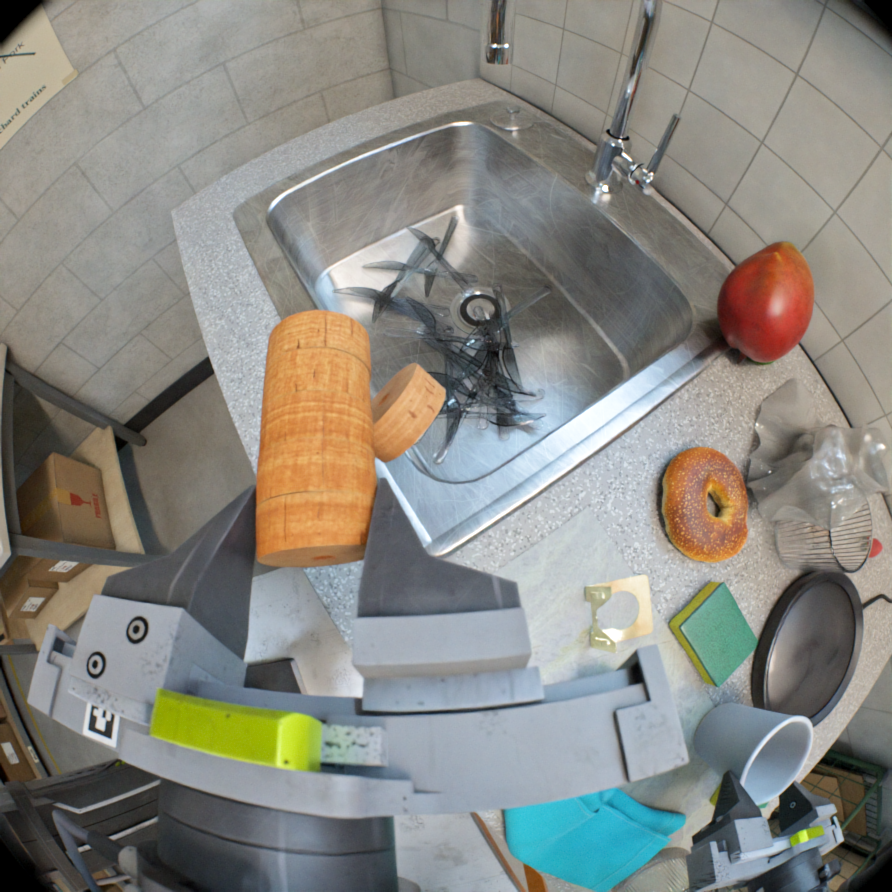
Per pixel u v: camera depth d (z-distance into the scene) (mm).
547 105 483
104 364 978
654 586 304
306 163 469
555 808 225
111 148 490
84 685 59
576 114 453
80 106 334
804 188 243
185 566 95
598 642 277
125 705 59
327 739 62
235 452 1305
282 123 746
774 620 275
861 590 280
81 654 65
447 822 329
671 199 428
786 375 357
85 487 932
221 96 574
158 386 1242
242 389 366
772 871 75
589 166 447
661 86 304
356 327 155
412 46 608
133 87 399
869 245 206
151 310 972
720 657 261
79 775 110
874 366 270
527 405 533
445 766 66
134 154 550
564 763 64
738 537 290
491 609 86
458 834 323
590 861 213
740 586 298
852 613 261
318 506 117
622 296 481
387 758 67
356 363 149
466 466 513
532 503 328
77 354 862
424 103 511
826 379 351
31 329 659
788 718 174
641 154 416
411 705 76
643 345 495
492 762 66
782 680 252
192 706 53
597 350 555
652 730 66
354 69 700
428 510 327
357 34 600
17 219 409
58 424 975
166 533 1226
